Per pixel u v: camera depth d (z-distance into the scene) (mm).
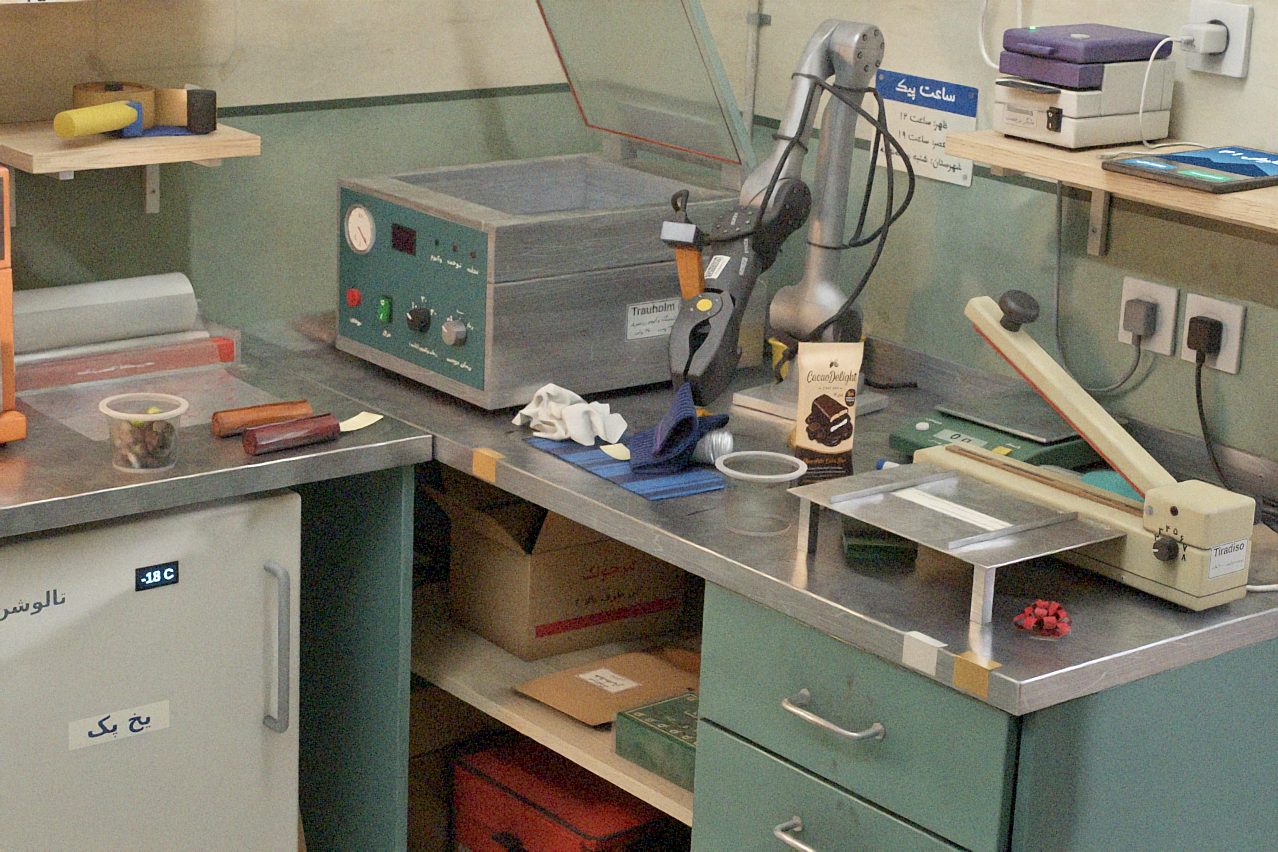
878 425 3289
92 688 2973
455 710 3882
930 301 3456
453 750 3860
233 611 3072
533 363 3255
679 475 3032
